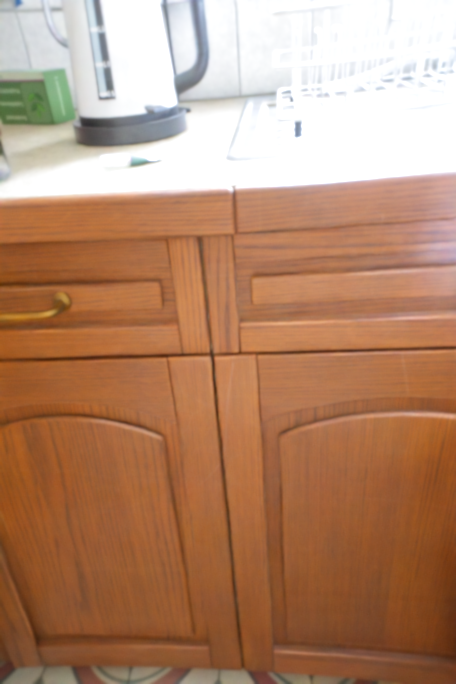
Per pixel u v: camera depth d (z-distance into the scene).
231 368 0.586
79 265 0.540
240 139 0.627
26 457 0.689
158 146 0.654
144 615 0.839
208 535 0.730
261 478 0.667
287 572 0.756
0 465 0.700
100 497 0.714
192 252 0.521
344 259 0.521
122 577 0.797
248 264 0.533
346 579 0.751
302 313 0.556
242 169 0.513
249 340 0.566
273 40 0.936
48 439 0.669
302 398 0.598
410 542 0.700
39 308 0.573
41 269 0.547
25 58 0.991
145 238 0.490
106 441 0.663
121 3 0.623
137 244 0.522
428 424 0.602
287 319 0.555
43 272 0.560
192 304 0.550
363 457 0.636
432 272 0.511
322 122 0.710
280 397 0.600
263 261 0.519
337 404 0.611
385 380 0.575
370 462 0.639
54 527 0.753
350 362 0.568
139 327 0.572
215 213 0.470
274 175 0.482
